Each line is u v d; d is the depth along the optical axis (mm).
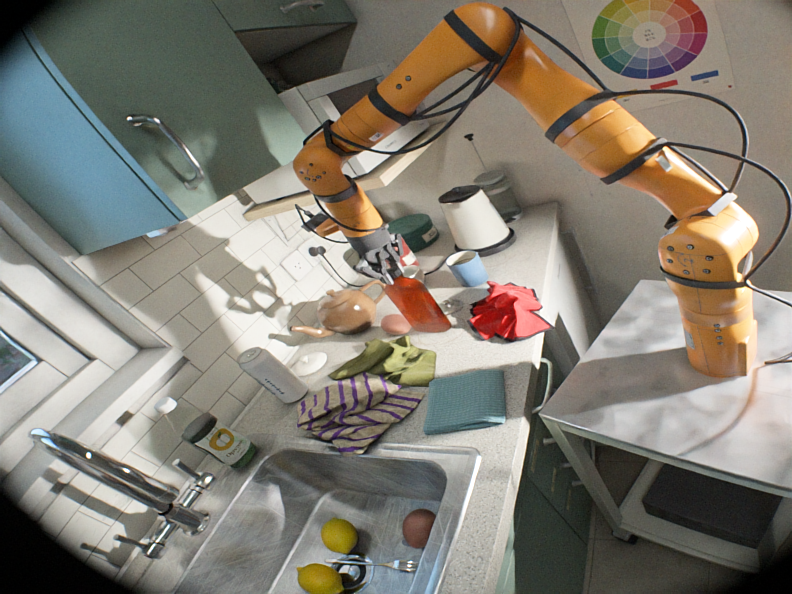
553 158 1293
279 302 1101
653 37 987
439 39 495
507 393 723
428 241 1415
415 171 1443
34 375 700
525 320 863
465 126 1288
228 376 925
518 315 847
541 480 802
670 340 730
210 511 687
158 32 579
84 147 528
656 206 1320
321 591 612
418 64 519
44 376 714
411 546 662
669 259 523
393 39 1148
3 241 677
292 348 1104
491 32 471
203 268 934
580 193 1355
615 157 492
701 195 506
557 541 815
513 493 574
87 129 504
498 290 942
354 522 768
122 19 527
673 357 694
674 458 545
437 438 686
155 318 814
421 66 518
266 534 720
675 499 914
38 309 709
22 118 517
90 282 729
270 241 1121
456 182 1435
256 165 710
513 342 837
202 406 853
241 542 675
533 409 791
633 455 1346
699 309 549
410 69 527
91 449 431
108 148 519
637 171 502
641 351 732
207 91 647
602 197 1346
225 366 925
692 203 523
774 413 537
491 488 570
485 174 1307
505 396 718
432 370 840
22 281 695
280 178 963
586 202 1372
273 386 864
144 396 764
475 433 669
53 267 727
